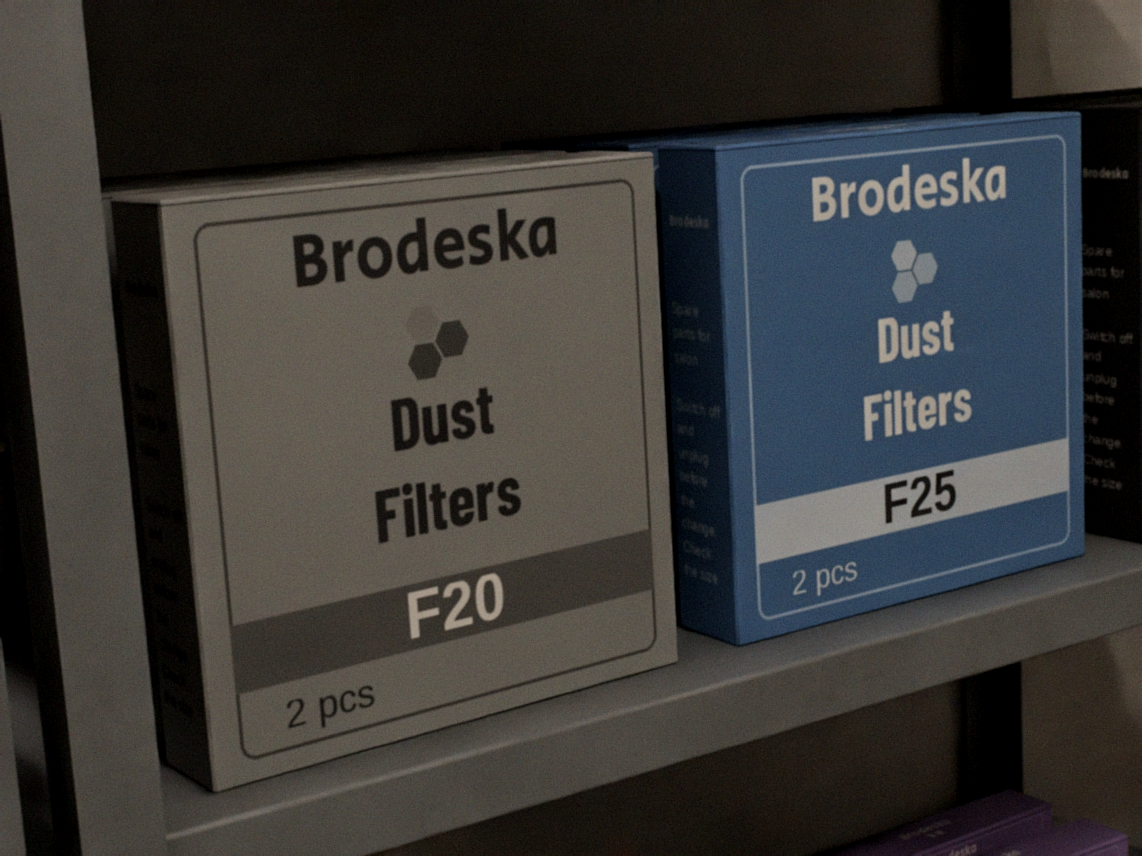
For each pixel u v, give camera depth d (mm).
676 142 952
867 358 945
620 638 884
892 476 963
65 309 688
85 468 699
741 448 910
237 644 774
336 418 787
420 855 1345
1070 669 1680
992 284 984
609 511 872
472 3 1284
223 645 770
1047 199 997
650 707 855
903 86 1496
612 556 876
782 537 930
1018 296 995
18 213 674
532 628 855
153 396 764
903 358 957
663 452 886
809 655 906
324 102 1236
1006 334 994
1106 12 1605
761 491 919
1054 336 1012
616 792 1430
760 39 1416
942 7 1507
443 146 1286
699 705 870
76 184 684
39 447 689
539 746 825
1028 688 1655
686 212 906
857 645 918
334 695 802
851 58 1464
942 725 1604
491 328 825
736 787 1492
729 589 922
